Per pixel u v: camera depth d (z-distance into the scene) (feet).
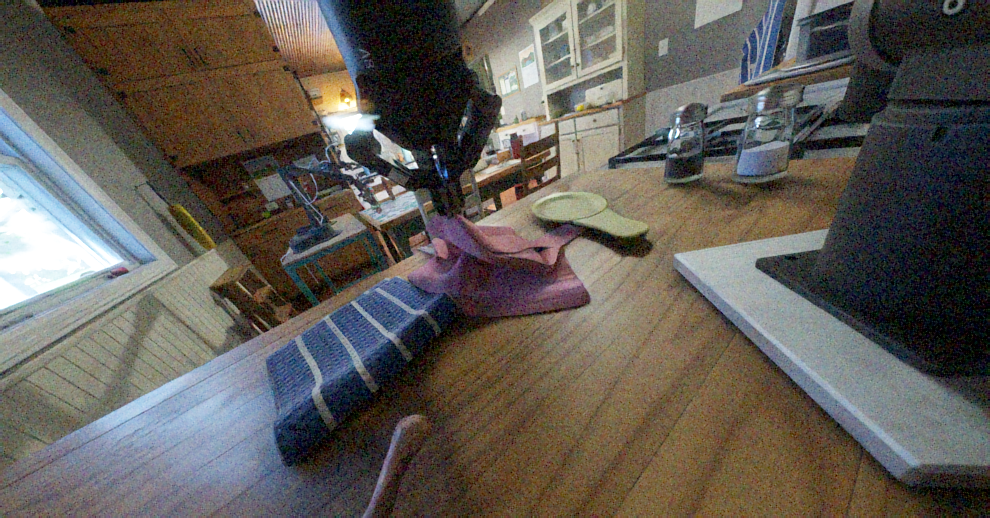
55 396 2.295
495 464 0.388
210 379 0.835
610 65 7.917
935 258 0.299
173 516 0.468
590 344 0.522
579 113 8.964
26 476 0.687
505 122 14.132
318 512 0.403
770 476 0.296
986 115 0.248
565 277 0.725
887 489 0.265
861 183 0.344
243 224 8.766
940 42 0.277
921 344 0.314
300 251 4.645
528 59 11.129
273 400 0.658
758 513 0.276
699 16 6.600
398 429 0.398
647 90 8.259
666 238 0.763
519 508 0.337
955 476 0.241
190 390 0.813
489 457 0.399
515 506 0.340
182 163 6.675
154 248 4.369
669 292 0.580
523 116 12.120
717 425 0.351
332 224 6.367
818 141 1.036
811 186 0.774
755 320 0.419
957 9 0.251
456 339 0.653
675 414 0.376
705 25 6.610
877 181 0.325
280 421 0.509
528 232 1.100
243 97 6.987
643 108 8.467
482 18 12.066
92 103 5.048
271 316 6.002
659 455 0.341
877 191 0.326
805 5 4.032
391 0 0.379
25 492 0.635
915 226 0.303
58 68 4.694
